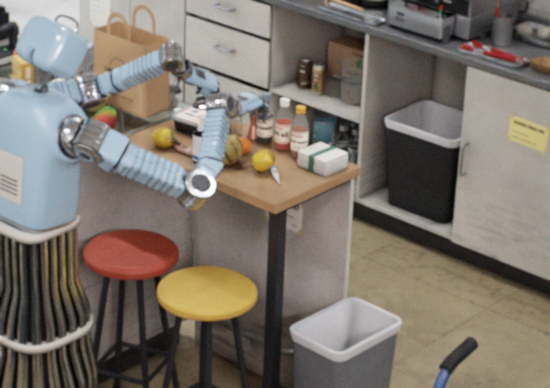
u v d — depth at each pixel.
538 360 5.534
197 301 4.565
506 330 5.724
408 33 6.043
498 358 5.538
